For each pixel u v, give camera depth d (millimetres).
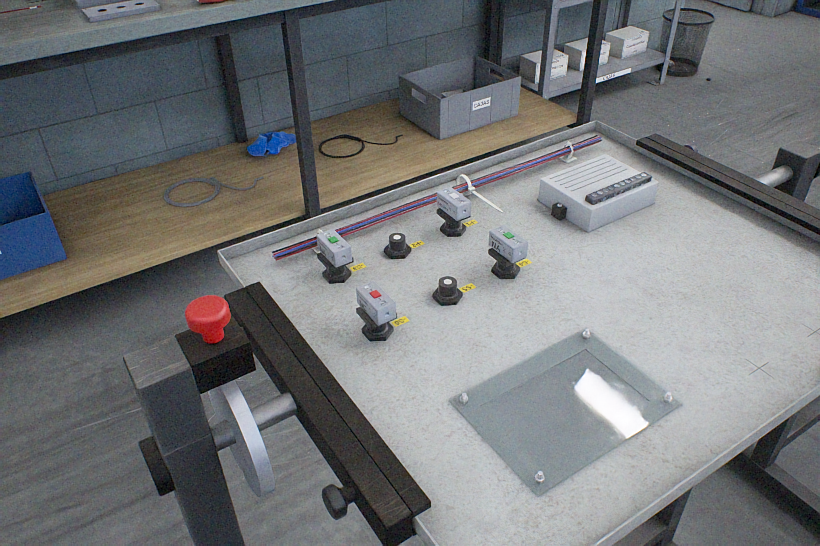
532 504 529
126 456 1726
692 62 3588
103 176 2537
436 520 519
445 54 3120
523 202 880
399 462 533
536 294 732
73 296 2240
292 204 2332
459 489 541
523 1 3214
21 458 1726
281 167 2541
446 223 820
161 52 2427
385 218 855
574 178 861
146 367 495
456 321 699
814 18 4369
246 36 2567
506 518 520
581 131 1025
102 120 2433
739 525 1547
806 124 3162
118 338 2075
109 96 2405
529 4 3244
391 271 768
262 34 2597
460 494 537
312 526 1562
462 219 808
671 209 861
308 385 599
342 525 1563
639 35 3436
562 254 788
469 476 550
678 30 3706
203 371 504
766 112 3271
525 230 829
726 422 590
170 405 503
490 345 670
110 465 1705
